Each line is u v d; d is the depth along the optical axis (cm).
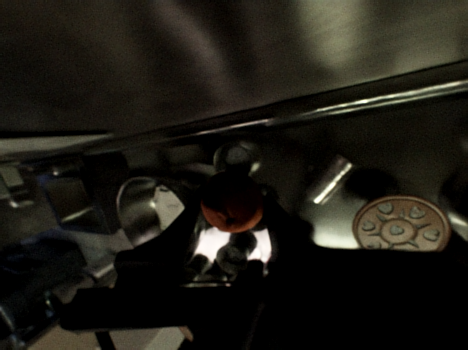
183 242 9.7
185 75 10.0
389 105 26.9
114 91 10.7
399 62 14.4
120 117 18.1
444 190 28.2
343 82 18.5
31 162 66.8
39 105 11.0
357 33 8.3
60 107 12.1
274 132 35.3
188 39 6.6
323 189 31.4
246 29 6.6
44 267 245.7
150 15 5.2
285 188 37.9
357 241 27.6
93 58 6.9
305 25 7.0
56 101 10.8
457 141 26.0
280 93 18.9
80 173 67.4
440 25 8.9
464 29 9.9
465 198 27.5
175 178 48.8
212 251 51.7
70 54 6.4
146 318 9.0
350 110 28.6
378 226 25.8
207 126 29.4
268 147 36.7
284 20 6.4
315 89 19.8
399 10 7.0
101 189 69.7
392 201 24.3
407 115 27.2
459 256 24.1
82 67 7.4
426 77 18.4
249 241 45.6
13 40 5.3
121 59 7.3
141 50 6.9
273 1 5.4
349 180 32.8
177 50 7.3
